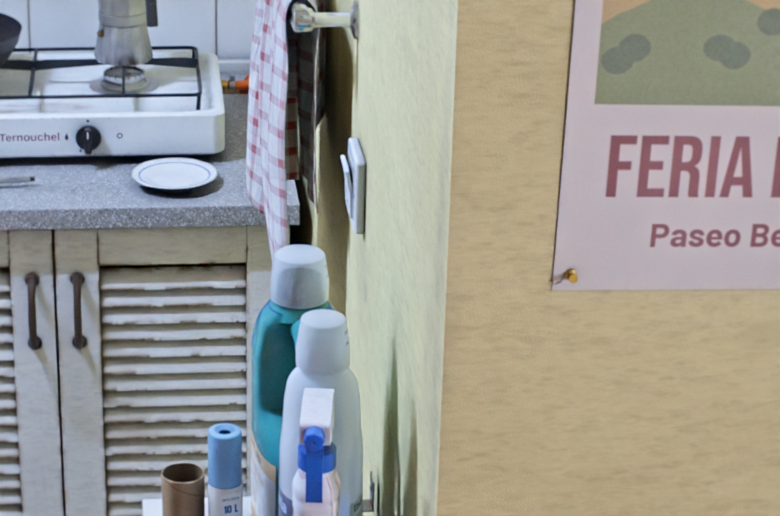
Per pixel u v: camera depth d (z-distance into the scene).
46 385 2.939
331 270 2.609
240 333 2.945
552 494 1.705
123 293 2.908
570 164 1.590
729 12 1.556
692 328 1.659
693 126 1.590
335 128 2.516
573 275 1.616
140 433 2.990
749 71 1.577
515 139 1.578
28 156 2.956
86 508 3.024
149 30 3.358
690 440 1.700
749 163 1.607
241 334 2.946
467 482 1.691
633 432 1.691
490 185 1.591
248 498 2.141
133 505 3.041
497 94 1.563
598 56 1.558
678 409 1.687
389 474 2.026
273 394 1.981
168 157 3.013
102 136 2.956
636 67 1.565
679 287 1.643
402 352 1.904
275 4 2.354
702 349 1.668
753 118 1.593
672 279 1.639
